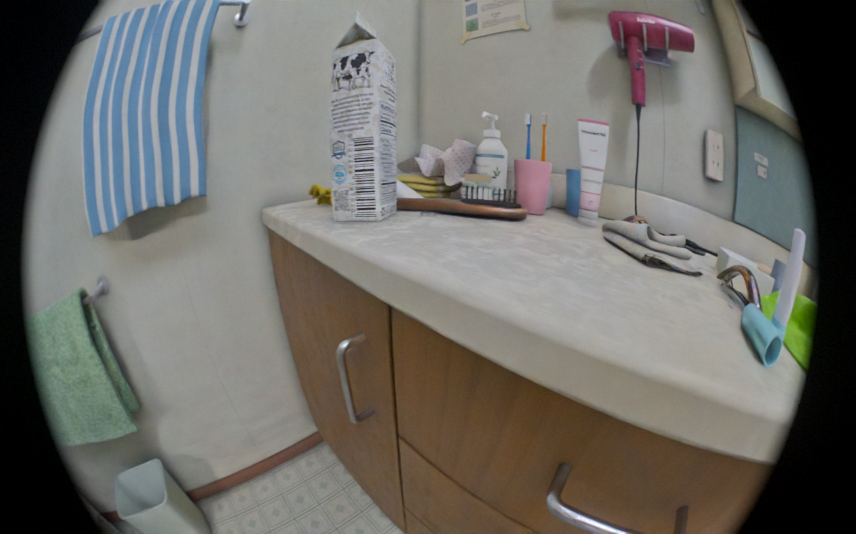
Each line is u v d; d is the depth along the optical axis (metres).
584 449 0.103
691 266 0.155
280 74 0.432
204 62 0.245
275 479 0.574
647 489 0.068
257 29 0.342
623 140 0.382
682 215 0.306
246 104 0.400
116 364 0.209
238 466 0.511
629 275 0.153
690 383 0.052
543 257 0.188
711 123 0.199
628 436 0.082
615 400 0.080
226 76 0.339
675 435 0.054
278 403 0.617
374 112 0.255
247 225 0.481
